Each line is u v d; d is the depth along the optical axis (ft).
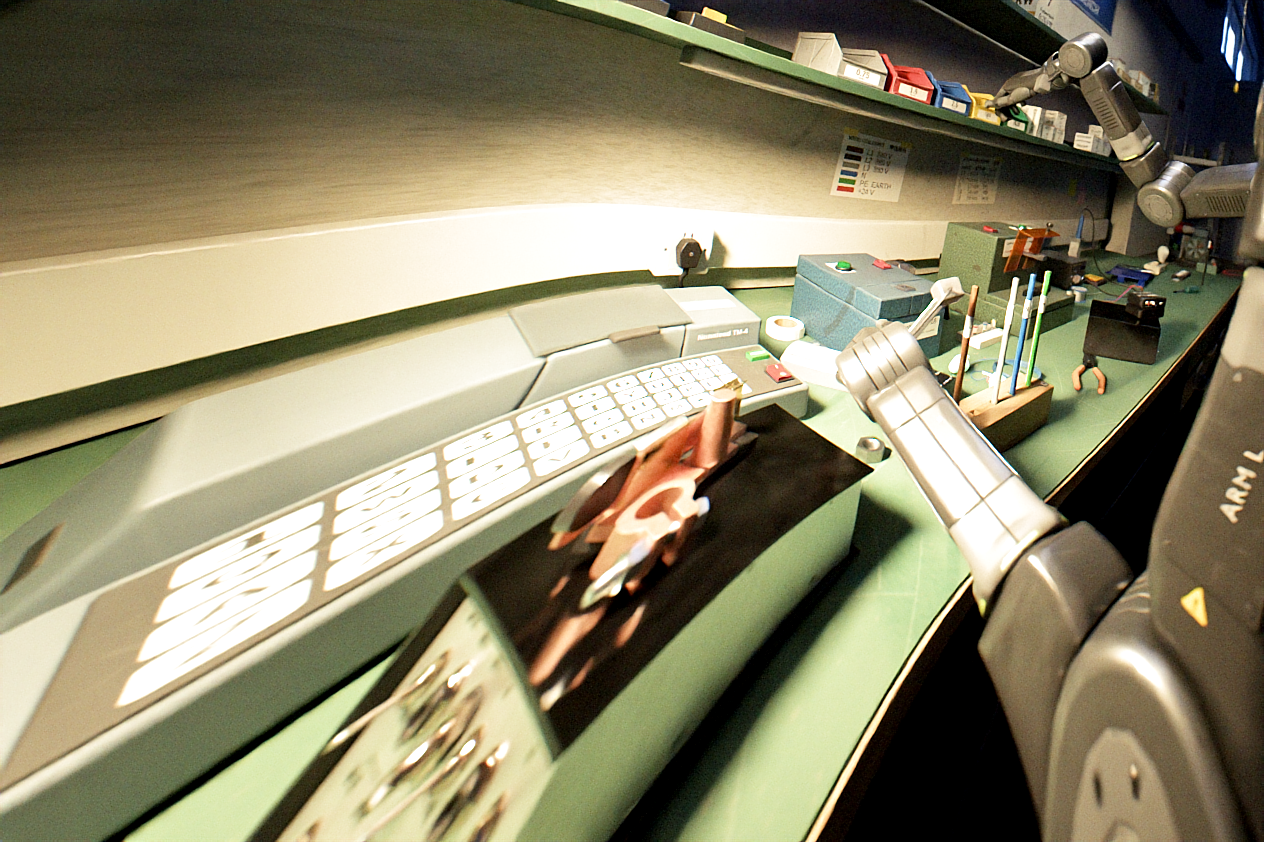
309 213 1.364
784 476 0.931
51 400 1.277
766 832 0.699
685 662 0.702
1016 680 0.603
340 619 0.825
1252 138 15.593
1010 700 0.599
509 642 0.672
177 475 0.938
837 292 2.210
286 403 1.048
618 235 1.815
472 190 1.523
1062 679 0.576
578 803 0.644
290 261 1.312
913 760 2.005
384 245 1.381
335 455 0.978
